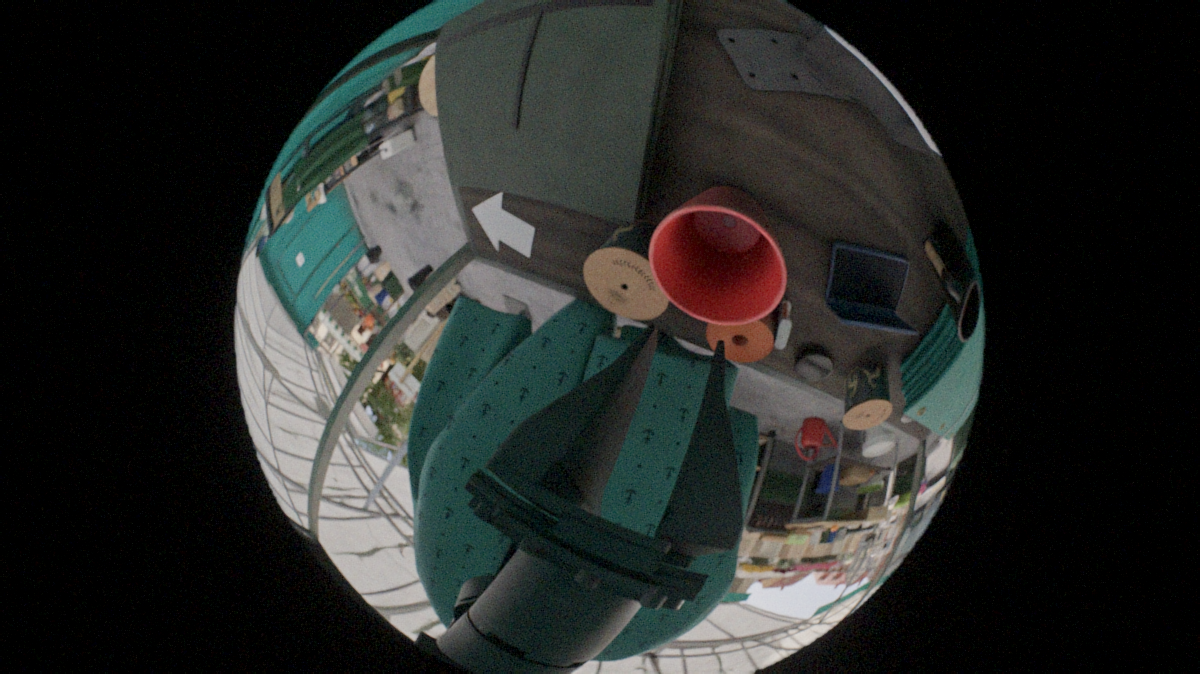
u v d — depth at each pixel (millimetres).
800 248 212
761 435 1894
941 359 89
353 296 6224
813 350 291
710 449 68
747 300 210
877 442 867
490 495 66
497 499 65
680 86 147
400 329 381
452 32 73
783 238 216
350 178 1824
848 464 1148
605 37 100
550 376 374
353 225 2619
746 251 242
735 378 405
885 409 193
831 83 52
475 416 328
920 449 194
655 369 390
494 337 414
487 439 313
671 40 101
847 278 190
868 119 59
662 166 223
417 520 232
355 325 8226
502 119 196
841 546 1087
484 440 312
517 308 2094
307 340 2166
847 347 252
